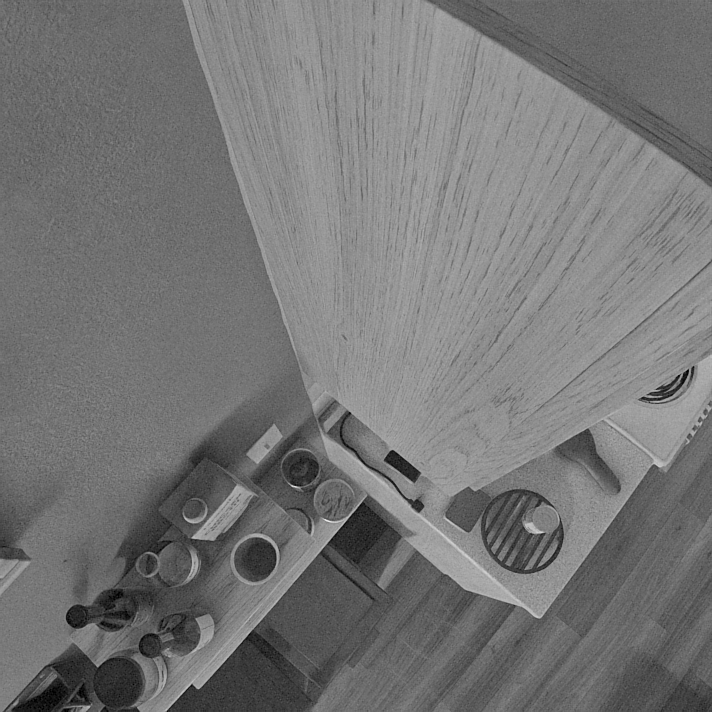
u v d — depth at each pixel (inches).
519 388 15.90
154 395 23.80
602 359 11.92
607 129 7.57
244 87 13.73
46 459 20.36
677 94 7.72
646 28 8.09
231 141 16.80
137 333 19.81
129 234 16.22
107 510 27.73
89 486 24.51
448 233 12.36
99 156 13.54
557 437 19.49
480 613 83.14
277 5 10.39
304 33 10.52
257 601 36.18
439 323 16.30
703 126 7.56
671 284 8.91
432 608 83.41
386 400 27.71
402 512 60.60
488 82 8.42
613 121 7.41
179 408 26.60
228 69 13.59
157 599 36.23
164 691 34.55
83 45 11.18
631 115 7.41
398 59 9.36
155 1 11.81
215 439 33.39
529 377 14.94
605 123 7.52
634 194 8.10
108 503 27.28
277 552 34.46
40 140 11.90
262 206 19.15
